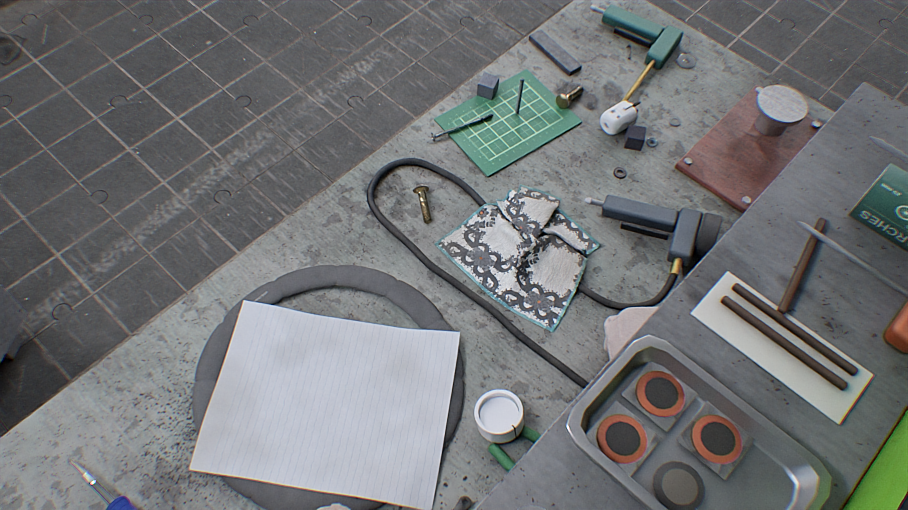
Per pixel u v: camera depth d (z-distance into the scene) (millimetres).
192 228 2049
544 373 934
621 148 1126
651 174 1102
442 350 935
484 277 1001
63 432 877
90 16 2465
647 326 547
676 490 480
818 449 503
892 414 517
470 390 919
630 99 1178
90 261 1985
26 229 2031
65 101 2272
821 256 583
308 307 972
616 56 1226
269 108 2281
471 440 887
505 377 929
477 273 1003
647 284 1005
